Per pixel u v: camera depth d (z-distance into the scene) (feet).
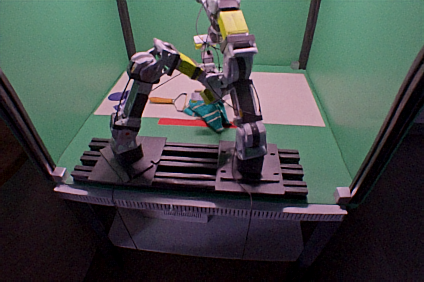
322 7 3.753
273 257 3.799
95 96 3.651
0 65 2.012
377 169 2.047
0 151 2.689
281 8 4.080
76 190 2.528
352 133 2.677
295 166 2.614
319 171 2.720
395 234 4.769
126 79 4.304
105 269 4.284
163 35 4.543
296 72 4.507
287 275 4.114
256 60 4.687
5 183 2.596
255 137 2.254
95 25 3.519
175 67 2.192
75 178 2.576
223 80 2.551
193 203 2.430
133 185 2.532
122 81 4.251
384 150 1.901
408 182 5.746
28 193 2.888
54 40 2.659
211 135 3.183
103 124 3.364
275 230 4.168
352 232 4.808
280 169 2.558
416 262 4.464
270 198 2.460
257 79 4.297
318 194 2.486
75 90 3.147
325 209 2.357
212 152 2.775
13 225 2.751
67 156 2.894
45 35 2.502
